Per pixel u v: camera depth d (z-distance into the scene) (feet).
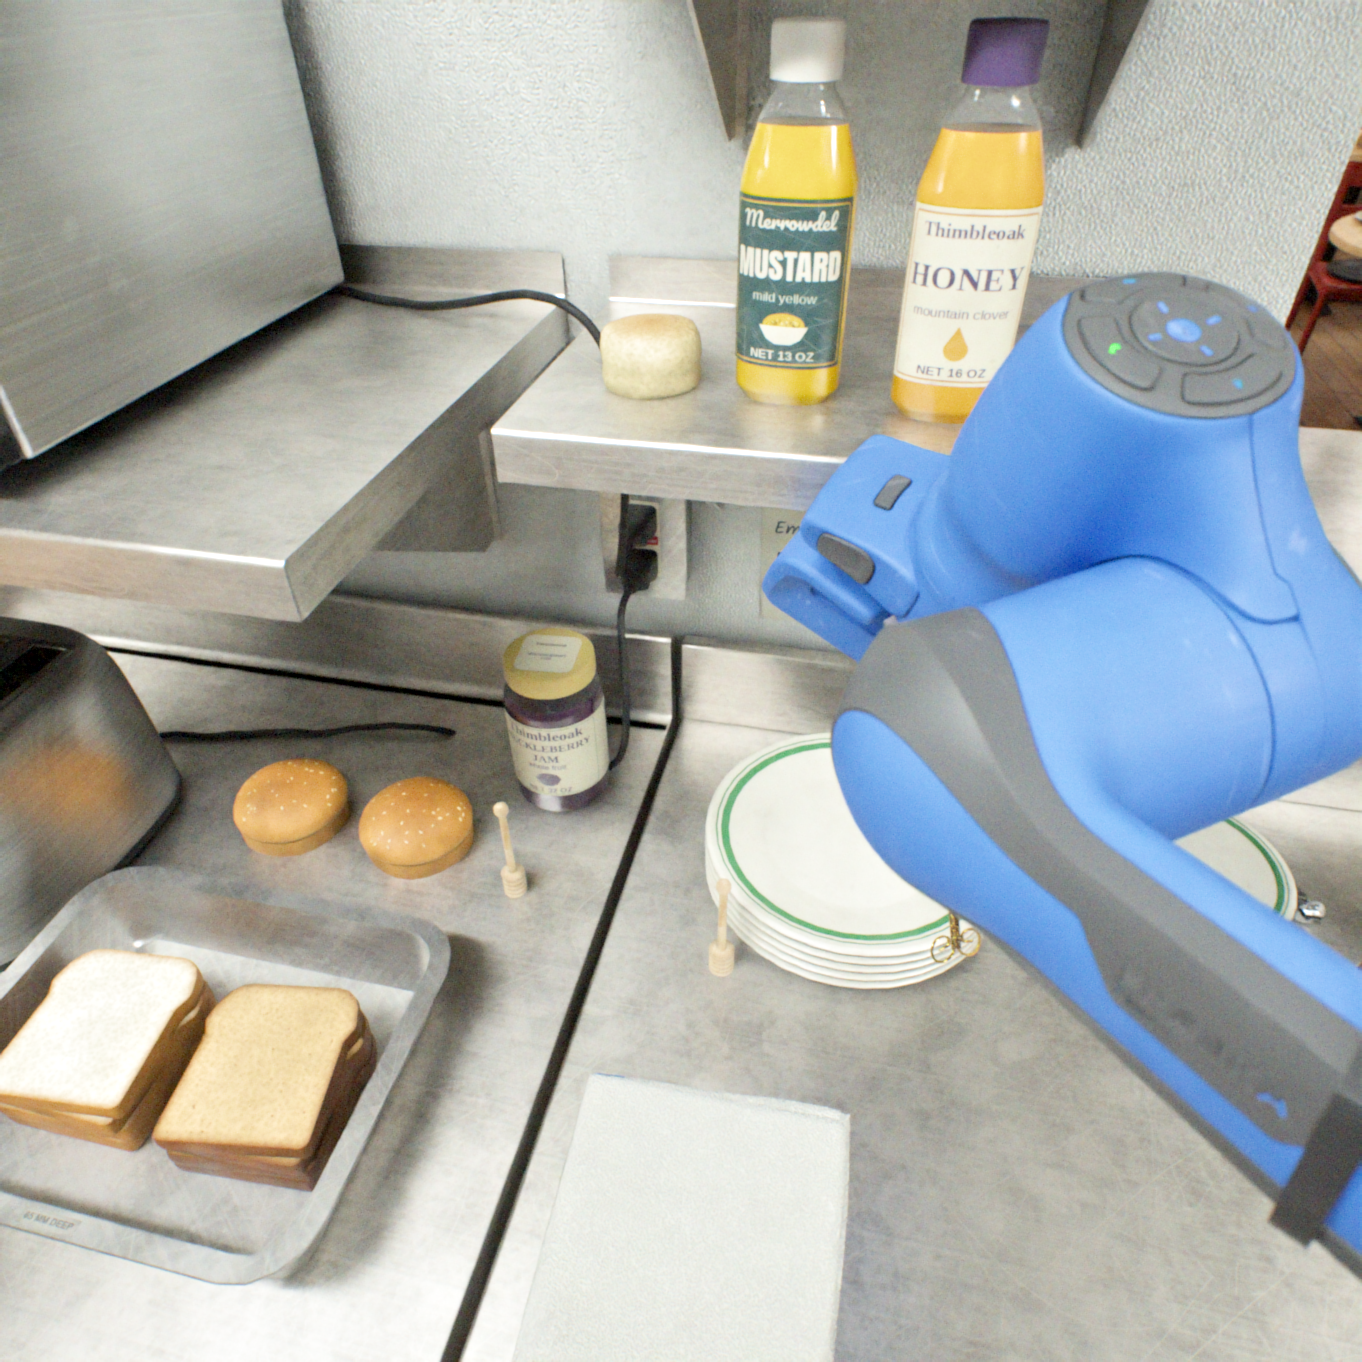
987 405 1.065
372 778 3.112
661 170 2.316
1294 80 1.940
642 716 3.334
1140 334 0.912
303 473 1.728
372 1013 2.422
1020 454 1.010
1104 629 0.914
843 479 1.426
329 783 2.898
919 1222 2.013
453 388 2.049
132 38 1.775
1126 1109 2.200
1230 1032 0.669
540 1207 2.048
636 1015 2.411
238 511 1.615
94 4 1.686
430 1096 2.249
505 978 2.503
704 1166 2.094
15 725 2.415
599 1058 2.320
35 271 1.641
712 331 2.324
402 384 2.072
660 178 2.328
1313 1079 0.620
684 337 1.939
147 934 2.608
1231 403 0.886
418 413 1.942
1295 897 2.454
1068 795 0.816
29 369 1.654
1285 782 0.958
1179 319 0.929
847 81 2.115
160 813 2.915
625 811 2.978
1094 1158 2.113
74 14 1.650
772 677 3.123
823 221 1.708
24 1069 2.114
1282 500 0.908
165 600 1.590
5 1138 2.180
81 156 1.701
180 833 2.930
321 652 3.528
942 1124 2.179
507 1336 1.859
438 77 2.299
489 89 2.290
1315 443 3.108
